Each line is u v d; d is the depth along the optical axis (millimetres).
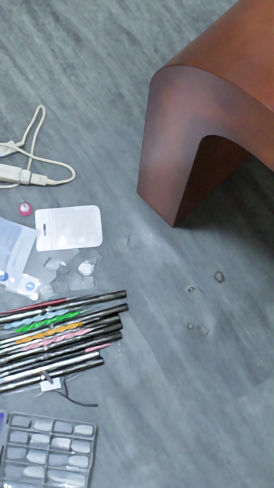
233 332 862
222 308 867
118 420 833
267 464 825
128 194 903
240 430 834
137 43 957
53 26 960
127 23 964
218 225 896
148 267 880
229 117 544
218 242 890
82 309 865
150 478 818
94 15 966
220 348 857
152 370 846
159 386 844
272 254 888
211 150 692
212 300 870
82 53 951
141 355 852
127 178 909
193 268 880
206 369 851
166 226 893
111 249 885
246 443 830
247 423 836
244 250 888
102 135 922
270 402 843
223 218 898
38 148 916
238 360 854
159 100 628
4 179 891
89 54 951
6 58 947
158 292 872
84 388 842
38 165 910
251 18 539
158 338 857
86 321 849
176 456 825
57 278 874
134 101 935
